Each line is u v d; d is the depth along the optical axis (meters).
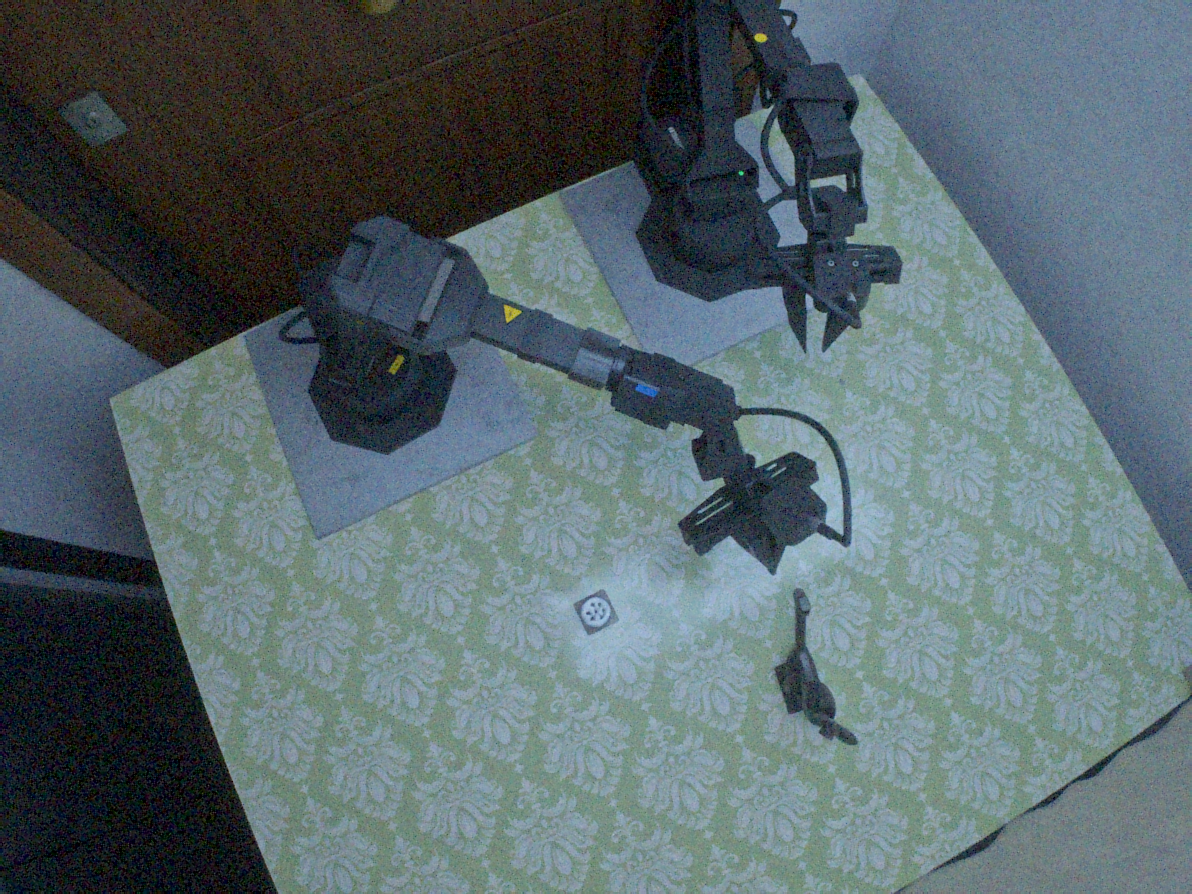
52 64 0.747
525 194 1.471
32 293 0.881
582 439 1.045
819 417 1.049
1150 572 0.987
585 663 0.970
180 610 0.989
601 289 1.101
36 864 0.847
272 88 0.950
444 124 1.179
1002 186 1.136
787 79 0.649
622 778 0.933
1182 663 0.954
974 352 1.072
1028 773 0.924
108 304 0.963
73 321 0.972
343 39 0.932
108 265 0.912
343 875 0.903
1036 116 1.001
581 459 1.037
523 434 1.032
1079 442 1.036
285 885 0.899
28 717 0.968
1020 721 0.941
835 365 1.068
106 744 1.116
